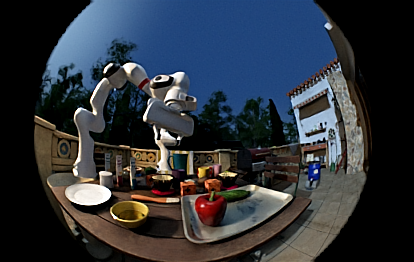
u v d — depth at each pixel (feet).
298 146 7.442
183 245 0.315
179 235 0.414
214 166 2.379
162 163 3.167
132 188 1.087
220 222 0.546
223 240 0.364
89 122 0.944
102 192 0.599
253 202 0.849
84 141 0.830
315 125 6.088
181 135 1.164
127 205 0.519
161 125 1.039
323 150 4.902
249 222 0.513
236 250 0.248
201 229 0.501
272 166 2.431
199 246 0.316
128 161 4.343
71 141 0.948
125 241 0.184
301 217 1.327
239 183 1.678
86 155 0.828
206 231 0.476
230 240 0.353
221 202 0.580
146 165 4.622
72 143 0.984
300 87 7.608
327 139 4.464
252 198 0.956
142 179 1.716
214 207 0.532
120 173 1.120
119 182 1.053
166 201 0.913
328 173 2.778
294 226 1.140
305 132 7.543
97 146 2.225
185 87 1.221
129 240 0.211
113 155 3.238
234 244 0.306
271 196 0.861
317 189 2.242
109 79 1.111
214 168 2.372
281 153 6.647
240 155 4.854
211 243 0.343
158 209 0.745
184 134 1.235
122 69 1.176
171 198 1.006
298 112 8.814
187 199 1.036
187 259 0.194
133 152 4.716
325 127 4.820
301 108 8.259
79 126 0.733
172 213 0.718
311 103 6.591
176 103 1.105
